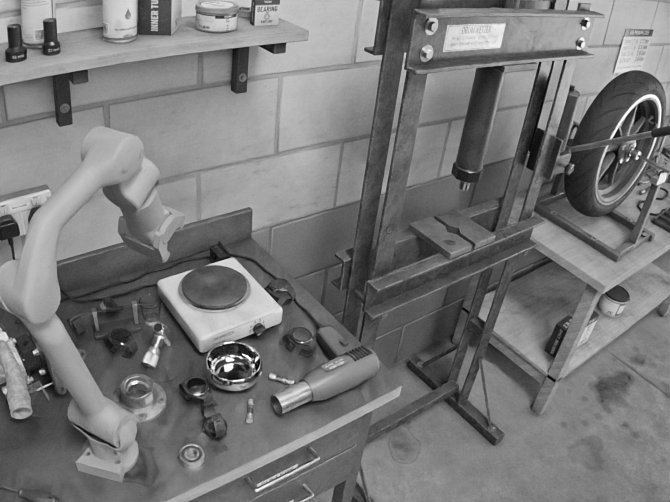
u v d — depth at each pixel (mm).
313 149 1675
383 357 2511
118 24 1021
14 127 1127
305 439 1155
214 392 1201
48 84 1127
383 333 2415
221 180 1535
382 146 1437
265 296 1381
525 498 2070
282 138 1586
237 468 1064
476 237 1730
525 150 1846
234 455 1080
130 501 965
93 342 1269
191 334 1278
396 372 2559
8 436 1028
